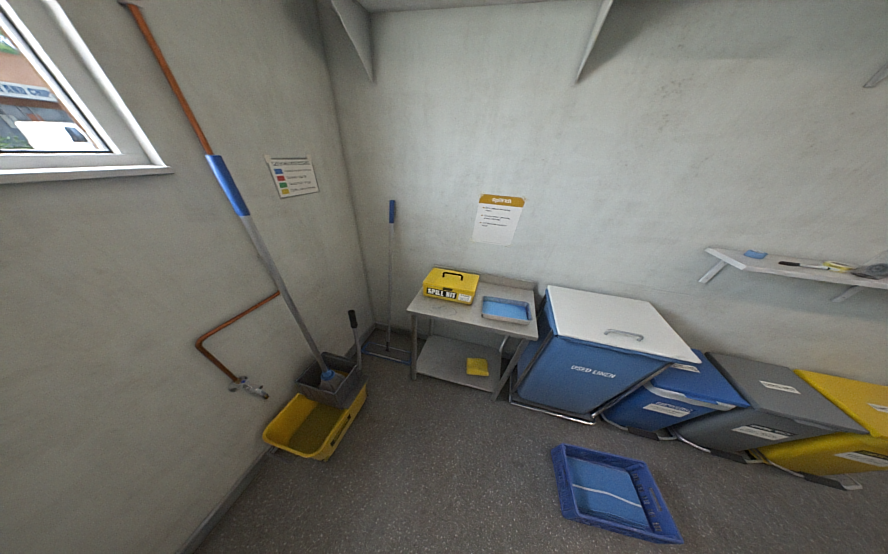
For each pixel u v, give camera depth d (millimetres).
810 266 815
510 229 1158
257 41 682
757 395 1031
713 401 1012
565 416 1338
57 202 443
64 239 460
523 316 1103
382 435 1302
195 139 607
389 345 1764
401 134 1017
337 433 1116
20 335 442
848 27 585
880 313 963
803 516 1091
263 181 803
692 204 899
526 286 1320
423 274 1511
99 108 482
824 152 727
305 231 1037
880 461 1005
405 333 1990
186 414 759
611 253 1102
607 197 960
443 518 1023
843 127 686
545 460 1237
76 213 466
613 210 985
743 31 629
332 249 1244
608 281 1196
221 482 955
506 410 1465
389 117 987
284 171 866
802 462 1160
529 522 1026
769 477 1222
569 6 679
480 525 1009
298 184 938
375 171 1155
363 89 948
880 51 594
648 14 652
